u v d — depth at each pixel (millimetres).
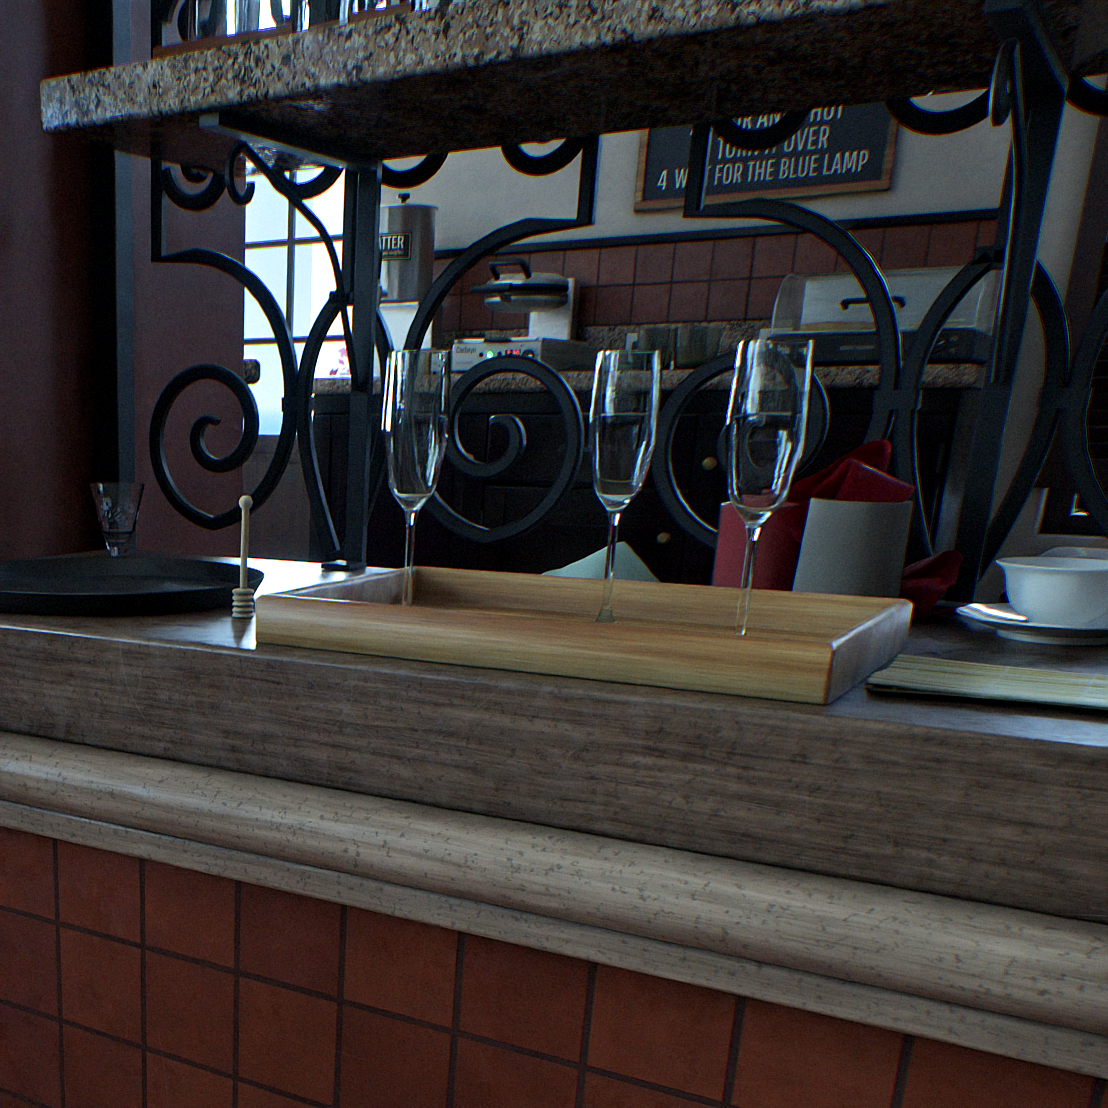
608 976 997
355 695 1039
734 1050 955
